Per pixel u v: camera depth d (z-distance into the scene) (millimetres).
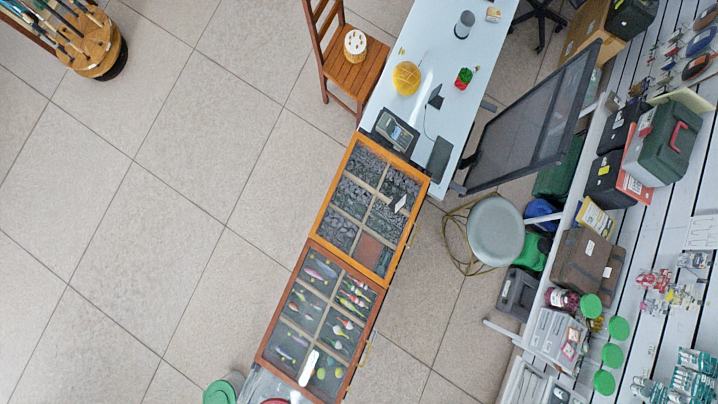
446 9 1448
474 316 1981
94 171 2079
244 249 2020
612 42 1851
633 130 1399
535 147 1039
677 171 1204
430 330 1965
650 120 1321
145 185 2070
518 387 1511
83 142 2107
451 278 2014
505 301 1867
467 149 2140
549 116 1039
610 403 1203
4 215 2026
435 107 1365
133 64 2195
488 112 2182
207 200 2062
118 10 2256
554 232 2038
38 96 2151
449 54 1415
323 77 1830
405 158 1096
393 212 977
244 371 1913
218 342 1935
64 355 1906
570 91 982
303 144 2127
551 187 1919
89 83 2170
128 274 1985
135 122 2133
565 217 1563
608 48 1895
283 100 2171
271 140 2128
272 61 2213
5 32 2220
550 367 1586
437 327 1968
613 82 2049
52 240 2008
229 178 2086
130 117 2137
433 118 1369
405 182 1061
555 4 2317
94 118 2133
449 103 1380
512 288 1869
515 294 1832
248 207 2060
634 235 1414
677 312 1098
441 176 1293
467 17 1390
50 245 2003
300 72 2203
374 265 1033
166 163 2094
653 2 1671
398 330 1962
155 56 2206
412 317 1975
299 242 2032
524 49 2258
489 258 1568
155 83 2176
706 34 1382
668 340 1090
